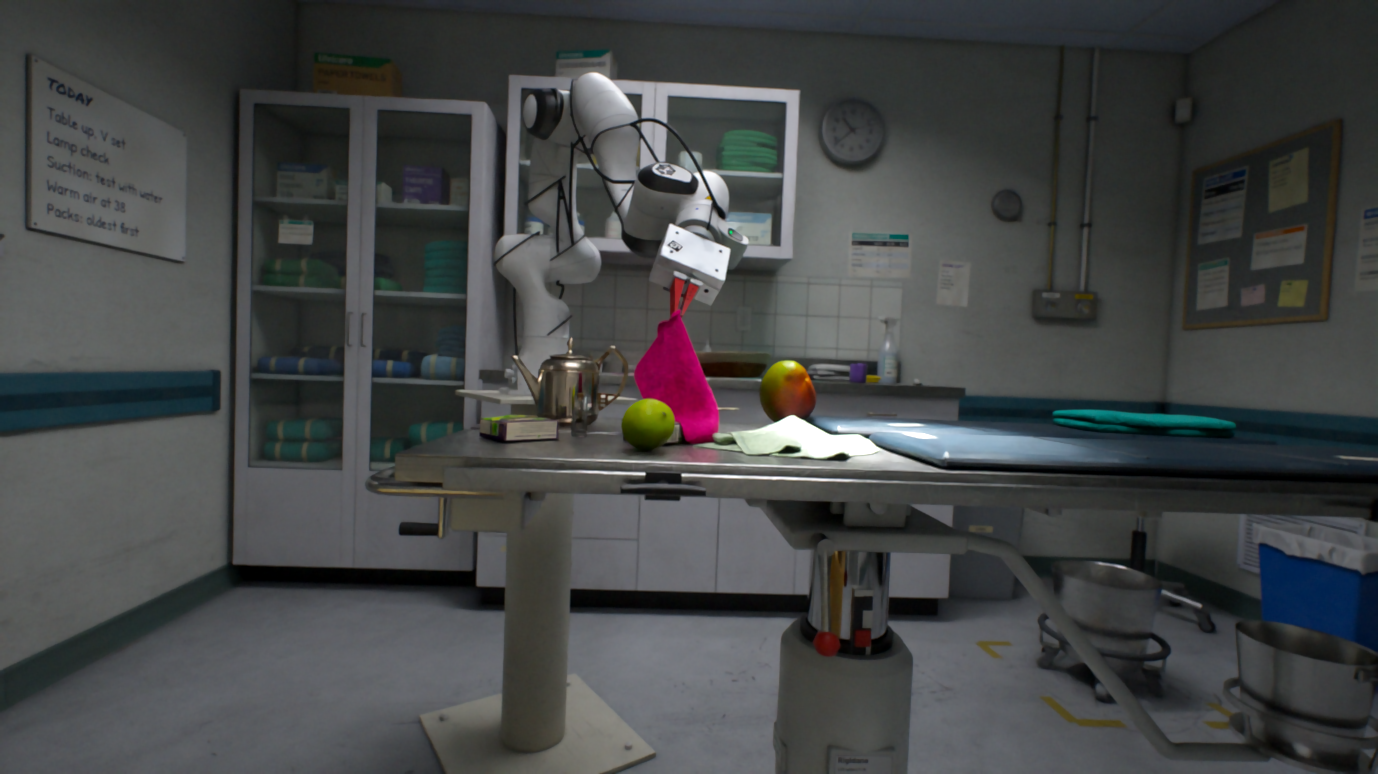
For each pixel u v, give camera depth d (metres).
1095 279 2.989
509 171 2.552
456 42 2.844
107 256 1.878
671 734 1.609
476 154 2.439
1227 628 2.462
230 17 2.377
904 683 0.950
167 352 2.127
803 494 0.692
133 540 2.014
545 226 2.572
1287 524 2.267
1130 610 1.851
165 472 2.138
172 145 2.098
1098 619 1.887
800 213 2.928
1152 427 1.107
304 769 1.419
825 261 2.940
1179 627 2.453
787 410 1.182
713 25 2.883
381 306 2.454
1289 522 2.415
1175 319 2.983
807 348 2.945
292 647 2.003
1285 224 2.466
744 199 2.597
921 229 2.951
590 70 2.636
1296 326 2.425
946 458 0.739
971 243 2.962
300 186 2.426
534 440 0.872
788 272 2.936
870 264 2.947
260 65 2.567
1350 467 0.769
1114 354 3.005
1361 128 2.227
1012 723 1.722
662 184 1.089
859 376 2.420
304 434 2.461
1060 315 2.958
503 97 2.860
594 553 2.339
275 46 2.663
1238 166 2.674
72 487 1.791
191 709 1.638
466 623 2.236
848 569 0.962
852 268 2.944
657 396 0.946
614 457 0.741
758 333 2.933
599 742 1.541
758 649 2.117
